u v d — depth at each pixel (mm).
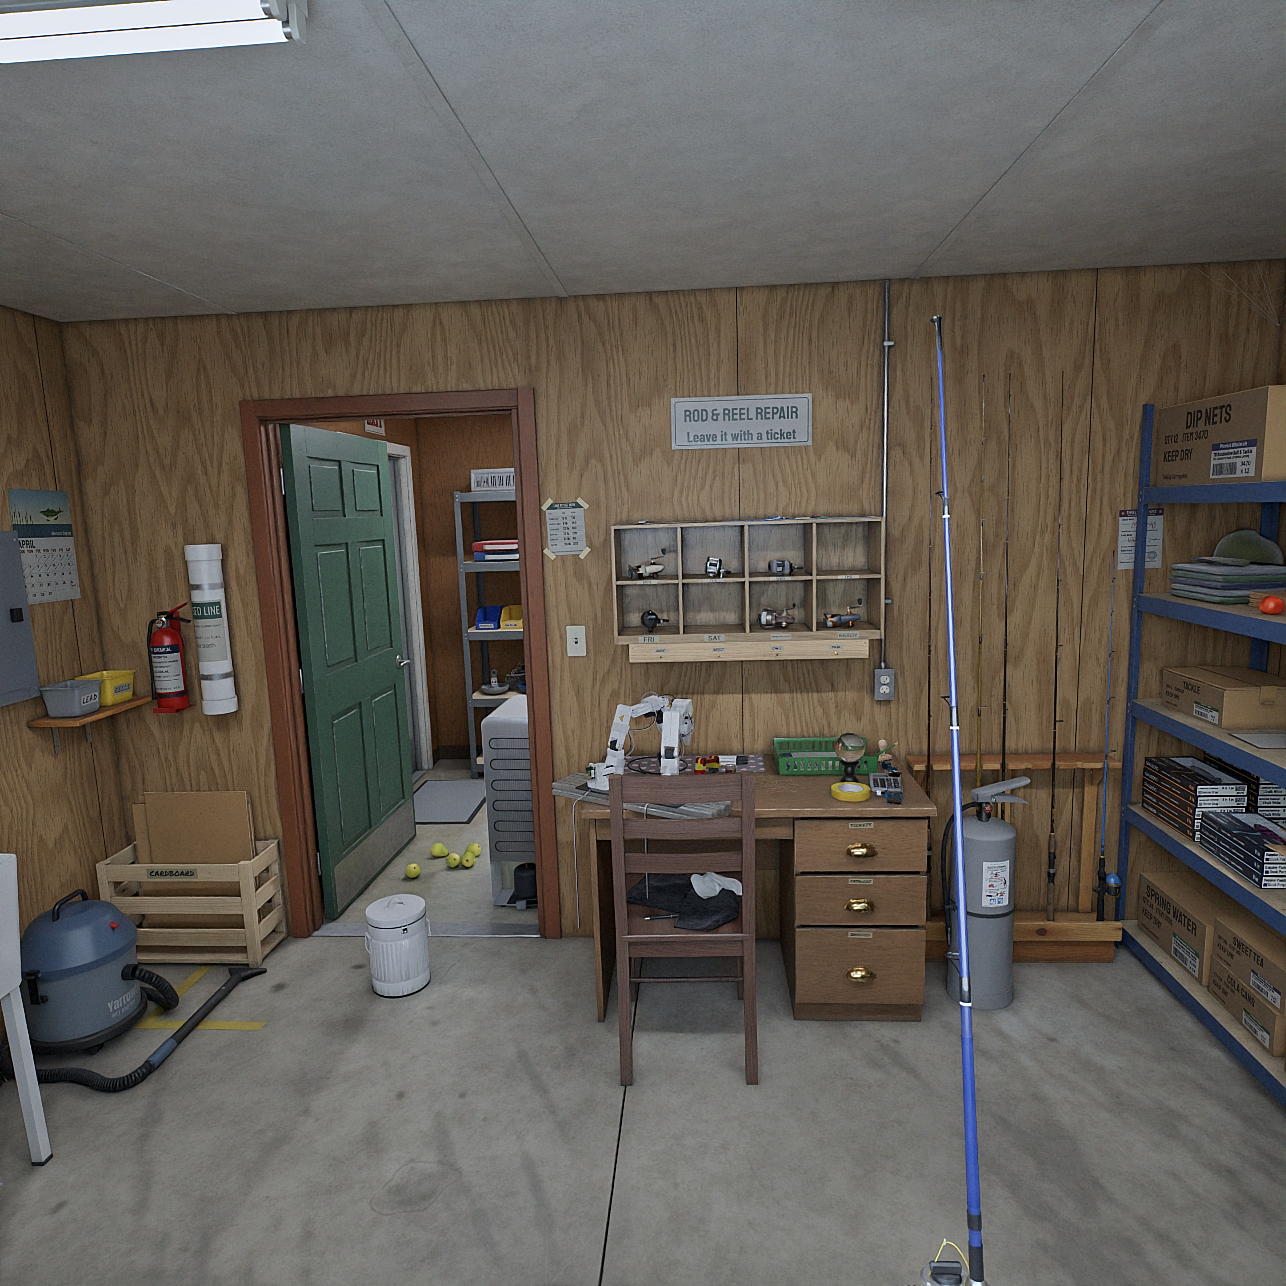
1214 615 2537
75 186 1913
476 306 3047
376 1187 2161
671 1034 2750
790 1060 2602
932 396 2987
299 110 1594
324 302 3002
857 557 3084
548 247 2465
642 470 3096
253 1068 2648
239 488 3210
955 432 3000
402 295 2942
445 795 5161
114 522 3264
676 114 1661
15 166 1798
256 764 3377
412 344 3083
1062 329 2924
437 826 4668
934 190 2113
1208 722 2703
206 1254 1979
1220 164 2006
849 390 3003
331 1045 2752
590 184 2001
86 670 3255
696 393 3041
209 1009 2941
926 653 3127
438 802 5039
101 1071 2658
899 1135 2279
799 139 1793
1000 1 1319
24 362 2988
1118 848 3190
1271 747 2419
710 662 3188
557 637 3213
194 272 2594
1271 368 2897
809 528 2930
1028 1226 1981
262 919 3415
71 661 3179
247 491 3209
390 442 5136
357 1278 1903
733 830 2391
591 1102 2446
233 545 3245
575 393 3070
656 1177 2163
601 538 3144
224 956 3269
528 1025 2824
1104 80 1573
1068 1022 2744
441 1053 2692
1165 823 2906
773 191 2084
